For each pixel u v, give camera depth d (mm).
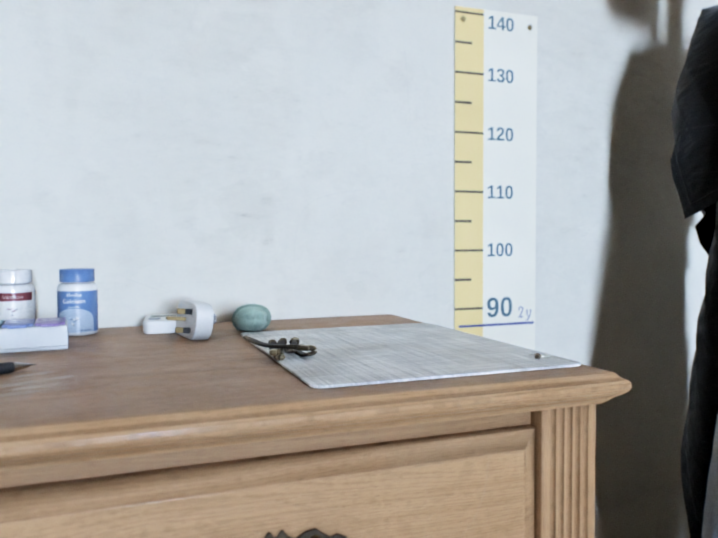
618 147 1203
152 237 923
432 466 525
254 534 476
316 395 493
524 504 558
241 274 969
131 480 452
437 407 505
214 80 945
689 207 1018
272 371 584
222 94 950
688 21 1251
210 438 449
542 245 1153
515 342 1136
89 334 816
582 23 1165
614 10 1189
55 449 411
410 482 519
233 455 487
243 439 465
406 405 496
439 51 1069
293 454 498
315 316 1011
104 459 437
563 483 574
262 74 969
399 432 534
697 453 1019
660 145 1238
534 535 577
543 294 1158
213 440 454
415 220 1065
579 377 561
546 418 565
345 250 1025
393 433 532
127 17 901
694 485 1023
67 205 883
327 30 1001
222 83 949
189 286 943
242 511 473
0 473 433
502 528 551
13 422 423
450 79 1078
